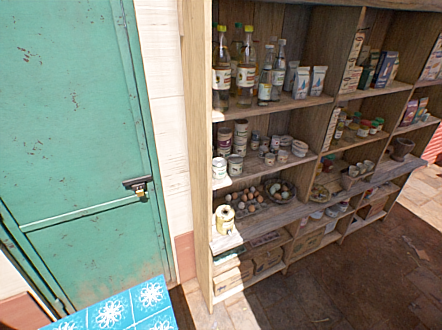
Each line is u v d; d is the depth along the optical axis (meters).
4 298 1.204
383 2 0.965
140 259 1.613
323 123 1.234
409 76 1.422
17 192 1.032
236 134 1.199
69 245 1.292
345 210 1.957
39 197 1.087
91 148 1.085
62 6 0.801
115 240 1.426
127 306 0.904
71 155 1.059
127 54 0.952
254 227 1.338
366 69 1.229
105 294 1.626
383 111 1.607
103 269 1.500
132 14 0.879
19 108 0.887
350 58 1.013
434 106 1.897
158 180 1.315
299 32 1.186
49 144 0.996
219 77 0.837
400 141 2.013
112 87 0.998
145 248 1.581
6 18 0.755
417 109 1.681
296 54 1.246
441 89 1.833
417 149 2.074
